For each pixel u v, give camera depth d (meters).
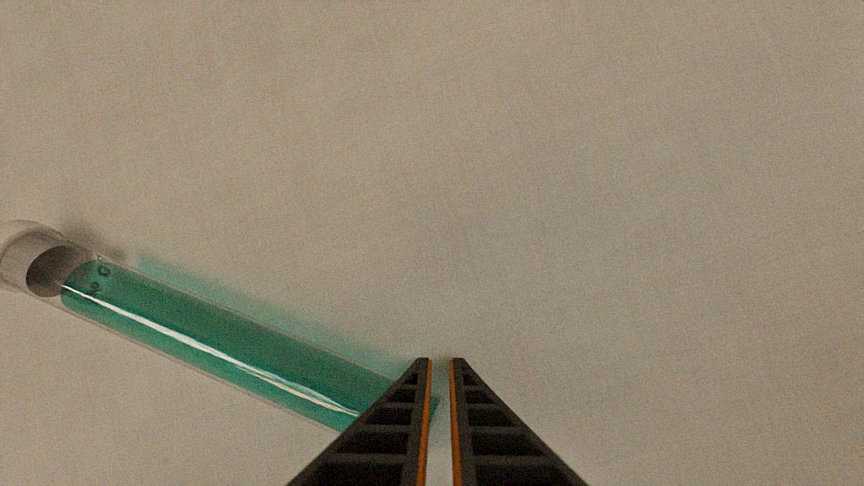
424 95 0.168
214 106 0.183
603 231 0.151
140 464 0.171
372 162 0.168
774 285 0.139
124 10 0.197
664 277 0.146
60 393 0.181
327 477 0.084
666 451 0.140
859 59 0.143
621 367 0.145
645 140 0.152
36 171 0.195
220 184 0.179
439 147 0.164
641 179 0.151
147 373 0.175
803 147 0.143
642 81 0.154
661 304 0.145
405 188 0.165
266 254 0.172
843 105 0.142
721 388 0.139
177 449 0.169
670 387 0.142
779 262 0.140
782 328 0.137
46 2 0.205
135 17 0.195
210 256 0.176
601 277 0.149
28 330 0.187
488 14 0.167
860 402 0.129
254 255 0.173
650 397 0.143
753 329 0.139
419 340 0.158
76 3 0.202
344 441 0.091
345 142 0.171
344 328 0.163
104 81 0.194
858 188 0.139
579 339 0.148
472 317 0.155
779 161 0.144
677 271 0.145
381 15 0.174
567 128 0.157
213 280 0.174
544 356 0.150
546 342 0.150
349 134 0.171
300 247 0.170
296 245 0.170
